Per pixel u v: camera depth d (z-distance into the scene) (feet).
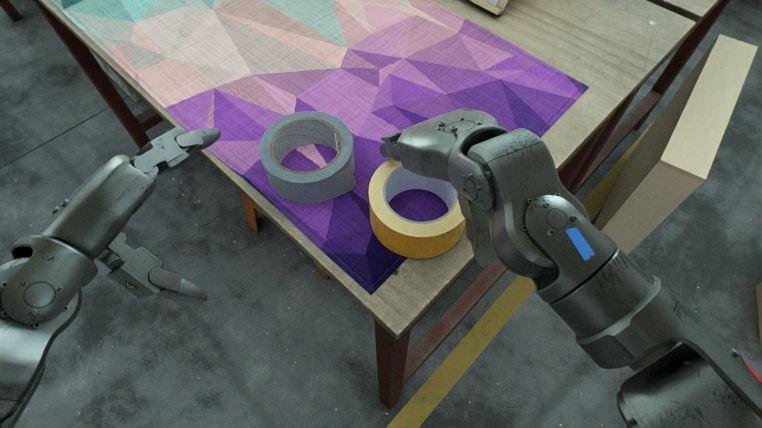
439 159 1.178
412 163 1.276
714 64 3.632
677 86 5.834
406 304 1.550
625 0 2.463
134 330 4.167
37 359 0.939
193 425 3.742
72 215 1.069
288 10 2.423
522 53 2.232
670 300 0.870
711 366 0.808
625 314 0.872
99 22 2.372
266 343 4.097
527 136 0.996
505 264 1.034
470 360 4.009
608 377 3.931
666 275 4.438
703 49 6.213
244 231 4.718
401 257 1.639
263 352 4.055
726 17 6.580
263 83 2.127
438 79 2.135
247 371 3.968
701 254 4.558
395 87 2.108
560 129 1.972
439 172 1.203
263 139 1.745
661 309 0.854
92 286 4.399
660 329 0.844
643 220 3.608
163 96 2.082
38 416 3.787
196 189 5.005
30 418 3.779
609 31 2.325
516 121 1.993
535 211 0.932
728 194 4.943
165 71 2.172
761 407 0.771
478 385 3.899
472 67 2.178
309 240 1.684
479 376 3.938
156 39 2.298
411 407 3.805
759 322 4.175
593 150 3.564
